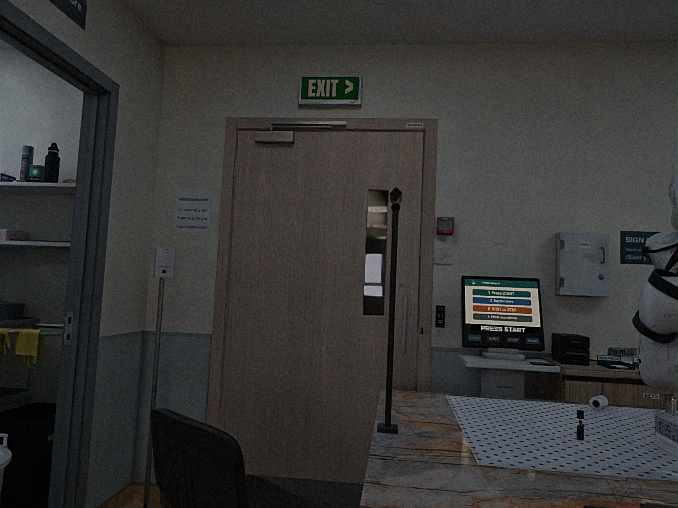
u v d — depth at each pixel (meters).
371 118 2.816
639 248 2.618
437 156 2.771
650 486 1.112
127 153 2.623
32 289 2.961
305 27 2.714
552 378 2.382
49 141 3.028
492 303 2.498
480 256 2.702
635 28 2.579
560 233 2.602
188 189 2.907
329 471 2.693
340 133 2.840
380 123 2.808
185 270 2.871
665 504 1.014
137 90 2.700
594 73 2.718
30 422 2.363
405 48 2.841
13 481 2.358
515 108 2.747
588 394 2.202
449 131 2.775
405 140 2.798
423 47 2.830
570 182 2.684
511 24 2.593
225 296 2.821
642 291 0.891
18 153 3.044
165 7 2.579
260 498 1.786
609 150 2.676
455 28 2.656
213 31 2.800
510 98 2.755
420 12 2.521
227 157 2.887
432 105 2.798
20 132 3.054
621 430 1.594
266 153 2.877
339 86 2.813
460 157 2.757
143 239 2.820
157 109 2.927
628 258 2.619
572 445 1.402
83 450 2.318
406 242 2.750
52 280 2.952
